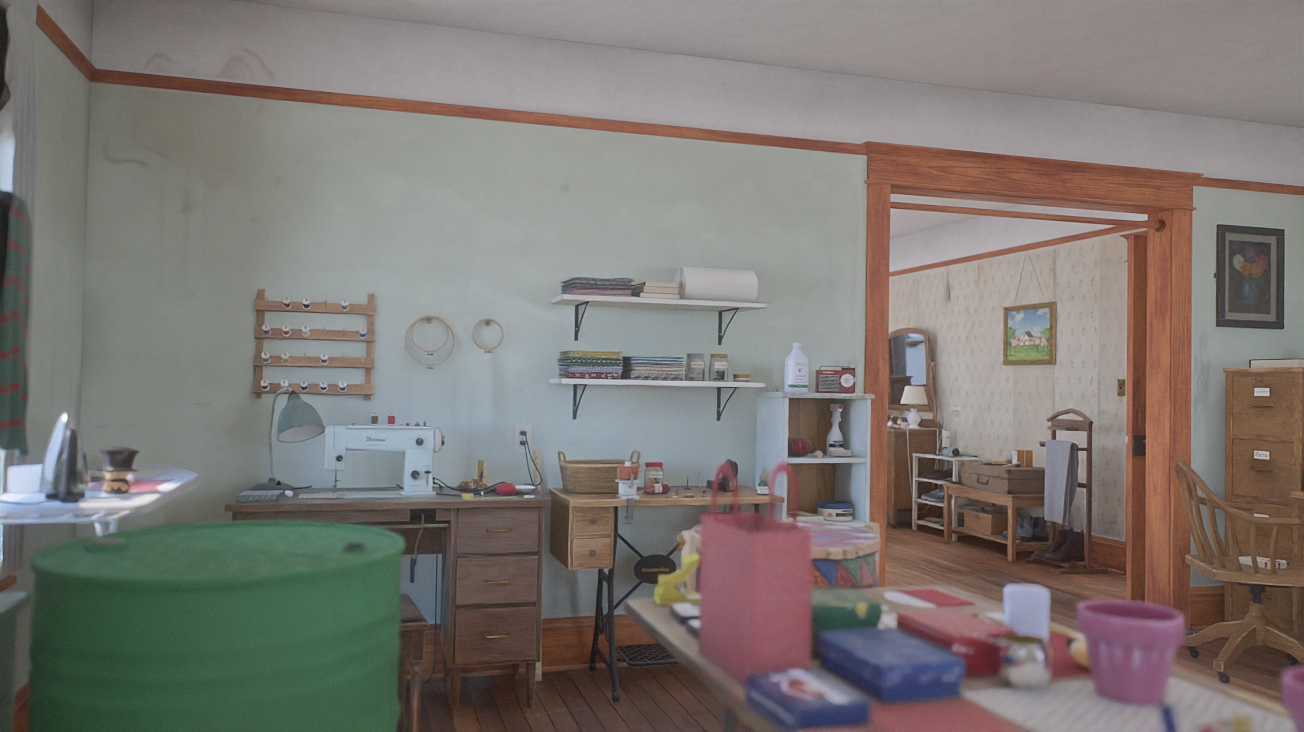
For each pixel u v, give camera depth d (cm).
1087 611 142.5
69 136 334.9
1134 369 521.8
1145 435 520.6
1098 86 456.4
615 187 413.0
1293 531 449.1
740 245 428.5
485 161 397.7
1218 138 504.1
